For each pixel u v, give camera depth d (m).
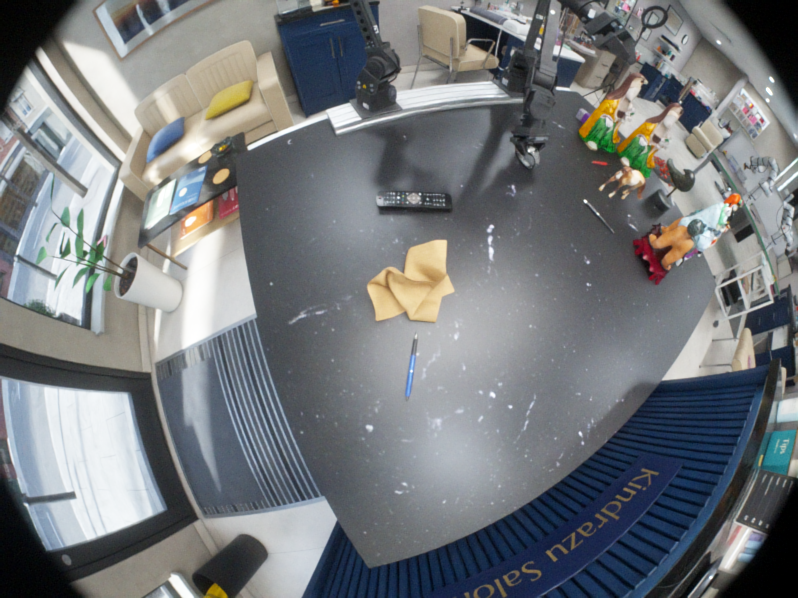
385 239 0.570
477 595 0.270
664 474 0.279
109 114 0.773
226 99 1.112
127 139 1.096
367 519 0.390
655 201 0.642
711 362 1.098
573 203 0.619
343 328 0.510
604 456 0.530
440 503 0.402
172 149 1.121
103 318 0.778
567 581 0.204
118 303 0.974
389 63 0.505
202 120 1.215
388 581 0.409
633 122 2.053
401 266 0.550
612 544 0.222
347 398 0.468
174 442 0.984
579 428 0.440
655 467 0.322
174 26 0.596
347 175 0.630
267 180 0.632
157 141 1.034
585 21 0.180
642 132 0.549
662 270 0.520
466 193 0.613
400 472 0.425
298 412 0.457
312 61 1.264
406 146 0.665
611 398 0.456
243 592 0.640
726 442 0.174
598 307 0.524
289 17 0.882
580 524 0.336
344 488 0.412
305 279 0.541
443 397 0.470
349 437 0.445
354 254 0.559
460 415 0.459
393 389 0.475
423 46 1.450
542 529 0.405
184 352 1.158
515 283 0.541
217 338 1.191
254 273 0.545
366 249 0.562
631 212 0.625
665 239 0.470
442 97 0.698
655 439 0.411
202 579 0.436
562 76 1.213
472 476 0.420
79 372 0.549
